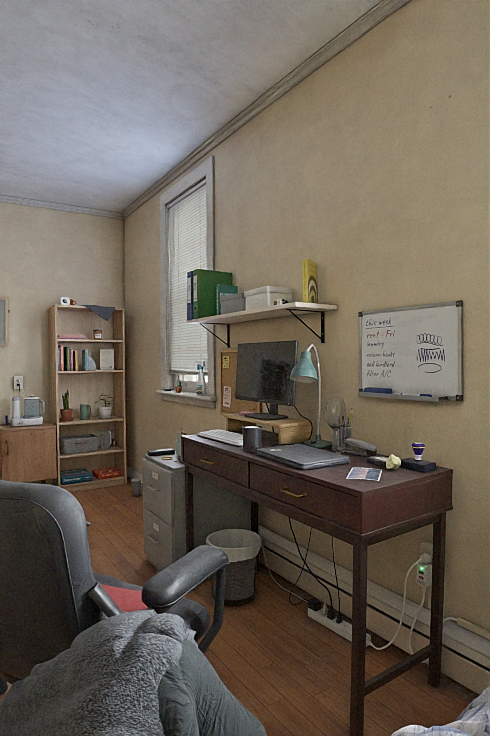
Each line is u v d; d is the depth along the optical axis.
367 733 1.363
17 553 0.831
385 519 1.360
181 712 0.463
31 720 0.532
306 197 2.281
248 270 2.729
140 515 3.443
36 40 1.998
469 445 1.582
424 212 1.716
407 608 1.764
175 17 1.888
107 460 4.500
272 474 1.673
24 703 0.554
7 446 3.618
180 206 3.556
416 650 1.689
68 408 4.146
